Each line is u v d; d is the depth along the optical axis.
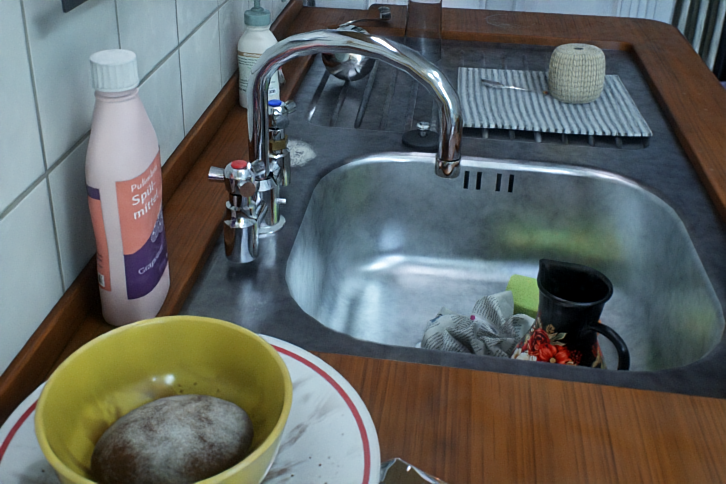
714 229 0.853
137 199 0.624
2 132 0.539
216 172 0.742
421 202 1.032
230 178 0.732
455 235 1.040
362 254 1.047
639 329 0.937
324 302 0.969
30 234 0.588
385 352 0.669
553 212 1.008
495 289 1.027
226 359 0.548
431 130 1.089
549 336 0.786
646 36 1.410
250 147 0.807
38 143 0.589
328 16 1.500
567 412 0.589
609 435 0.569
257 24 1.041
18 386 0.574
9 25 0.538
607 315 0.980
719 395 0.628
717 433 0.572
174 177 0.875
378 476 0.495
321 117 1.129
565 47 1.158
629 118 1.110
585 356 0.783
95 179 0.612
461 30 1.430
